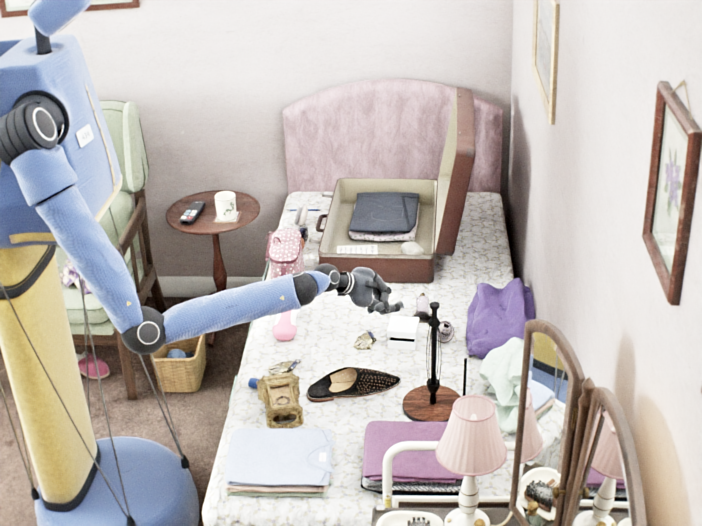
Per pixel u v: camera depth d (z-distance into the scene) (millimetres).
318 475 2488
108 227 3940
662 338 1409
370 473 2445
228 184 4186
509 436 2673
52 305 2800
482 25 3761
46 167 2220
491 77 3865
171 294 4465
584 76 2101
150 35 3873
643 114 1529
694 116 1224
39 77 2289
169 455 3223
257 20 3816
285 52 3876
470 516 2082
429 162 3988
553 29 2473
